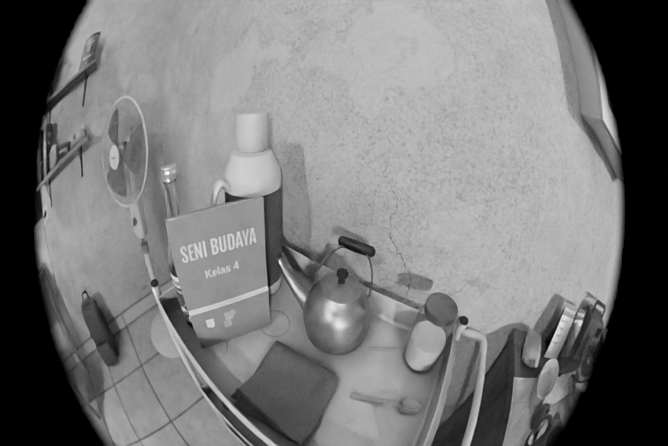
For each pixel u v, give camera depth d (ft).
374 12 1.217
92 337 1.436
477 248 1.275
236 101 2.091
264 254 1.292
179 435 1.758
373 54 1.323
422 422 0.898
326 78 1.545
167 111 3.197
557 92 0.595
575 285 0.660
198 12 2.159
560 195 0.781
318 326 1.290
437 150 1.287
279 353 1.223
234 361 1.184
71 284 1.156
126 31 1.658
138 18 1.798
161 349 3.021
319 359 1.308
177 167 3.296
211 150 2.532
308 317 1.354
